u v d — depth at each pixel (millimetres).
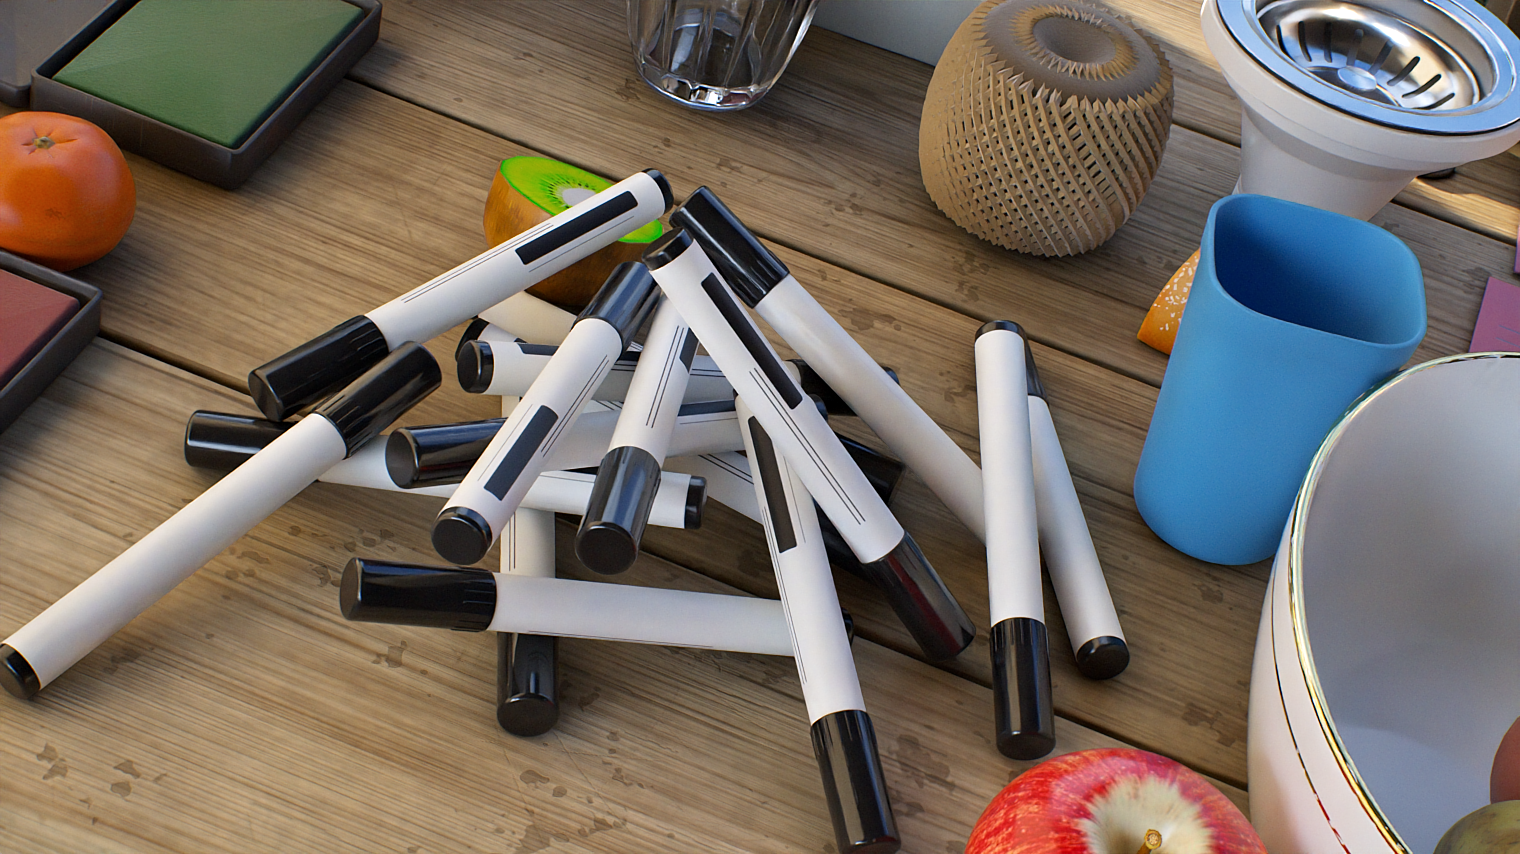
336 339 695
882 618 716
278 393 682
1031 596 700
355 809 621
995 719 682
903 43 948
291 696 644
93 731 622
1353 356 699
